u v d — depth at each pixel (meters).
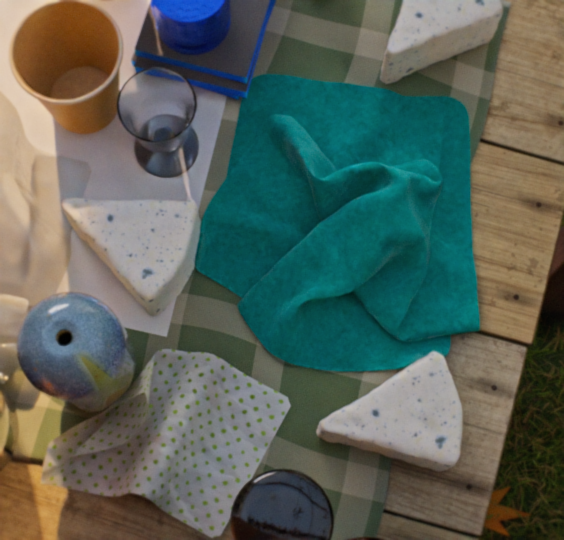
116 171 1.029
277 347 0.985
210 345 0.995
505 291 1.010
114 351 0.854
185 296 1.004
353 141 1.023
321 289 0.975
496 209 1.027
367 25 1.064
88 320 0.846
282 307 0.984
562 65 1.060
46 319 0.844
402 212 0.969
